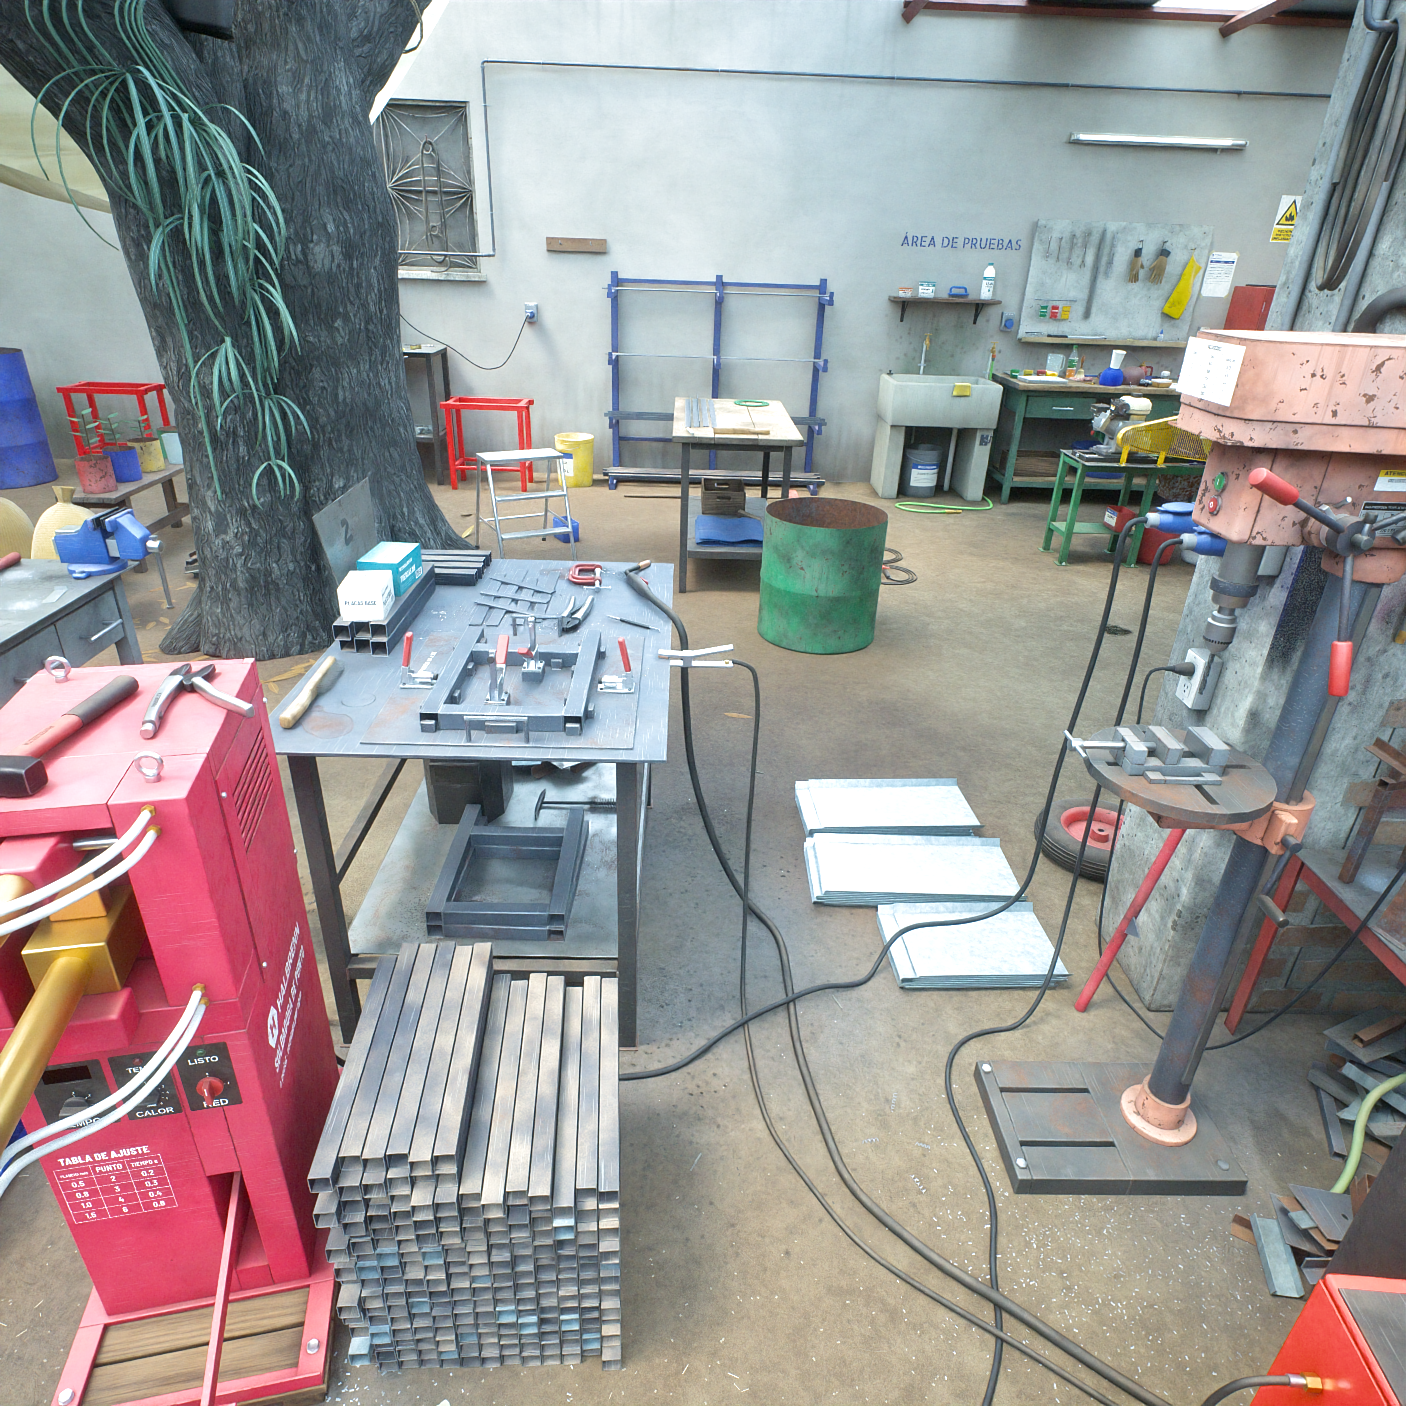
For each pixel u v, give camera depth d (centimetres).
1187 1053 184.5
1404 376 118.1
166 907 121.8
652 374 713.4
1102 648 448.3
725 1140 194.7
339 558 218.4
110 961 122.3
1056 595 516.6
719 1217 179.2
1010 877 273.2
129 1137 137.6
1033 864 239.8
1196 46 623.4
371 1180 131.6
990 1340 160.5
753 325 698.5
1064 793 325.6
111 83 293.6
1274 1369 116.4
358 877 270.1
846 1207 182.0
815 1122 199.4
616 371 706.3
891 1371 155.6
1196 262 679.2
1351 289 163.8
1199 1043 181.7
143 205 305.0
